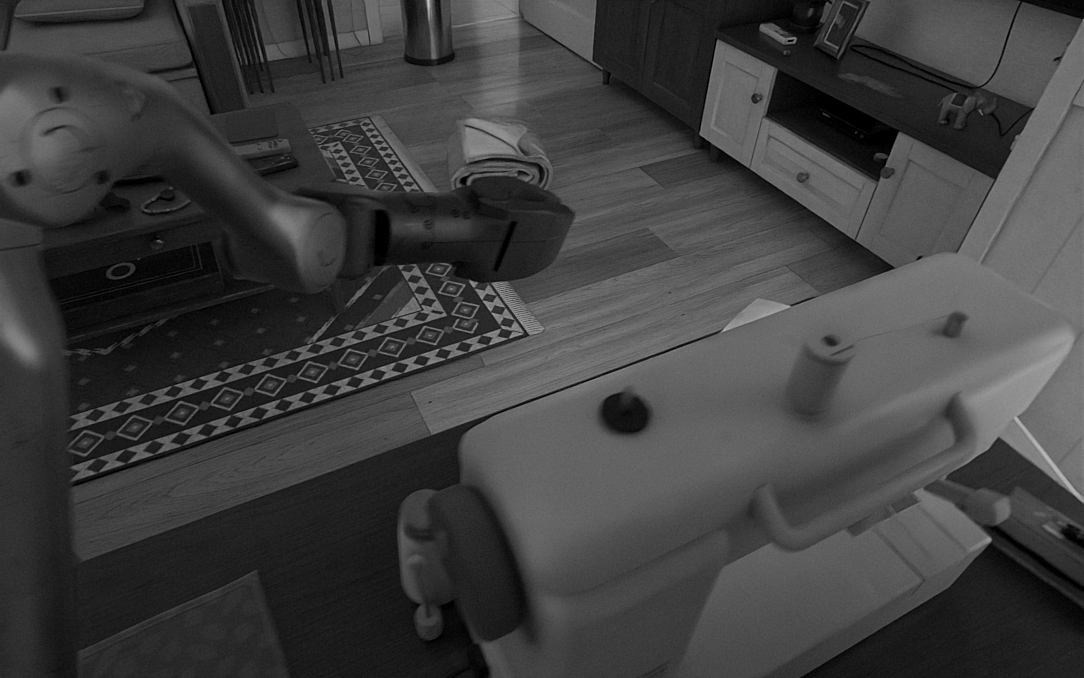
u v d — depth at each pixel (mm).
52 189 271
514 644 396
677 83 2733
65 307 1693
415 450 697
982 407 401
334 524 632
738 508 328
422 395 1783
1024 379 405
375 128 2910
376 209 550
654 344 1937
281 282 482
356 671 534
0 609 319
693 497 318
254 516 637
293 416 1725
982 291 430
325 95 3181
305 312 2012
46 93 262
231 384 1793
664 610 336
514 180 679
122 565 598
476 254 637
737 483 325
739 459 332
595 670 346
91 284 1763
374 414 1733
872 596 495
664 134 2912
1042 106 1288
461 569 318
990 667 542
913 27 2253
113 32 2485
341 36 3580
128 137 304
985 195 1737
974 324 407
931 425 379
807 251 2283
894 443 369
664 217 2427
